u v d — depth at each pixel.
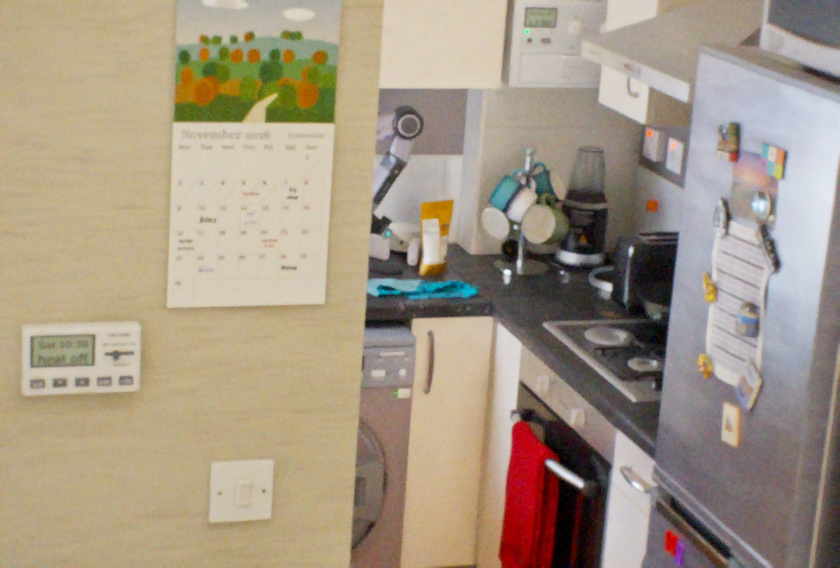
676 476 3.646
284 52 2.317
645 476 3.957
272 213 2.371
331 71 2.342
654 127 5.223
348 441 2.504
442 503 4.941
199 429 2.435
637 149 5.321
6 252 2.292
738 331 3.334
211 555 2.491
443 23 4.839
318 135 2.360
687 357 3.588
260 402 2.450
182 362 2.401
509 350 4.734
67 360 2.325
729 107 3.403
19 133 2.256
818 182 3.104
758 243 3.306
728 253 3.414
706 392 3.514
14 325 2.321
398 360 4.684
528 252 5.272
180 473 2.444
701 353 3.530
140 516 2.444
